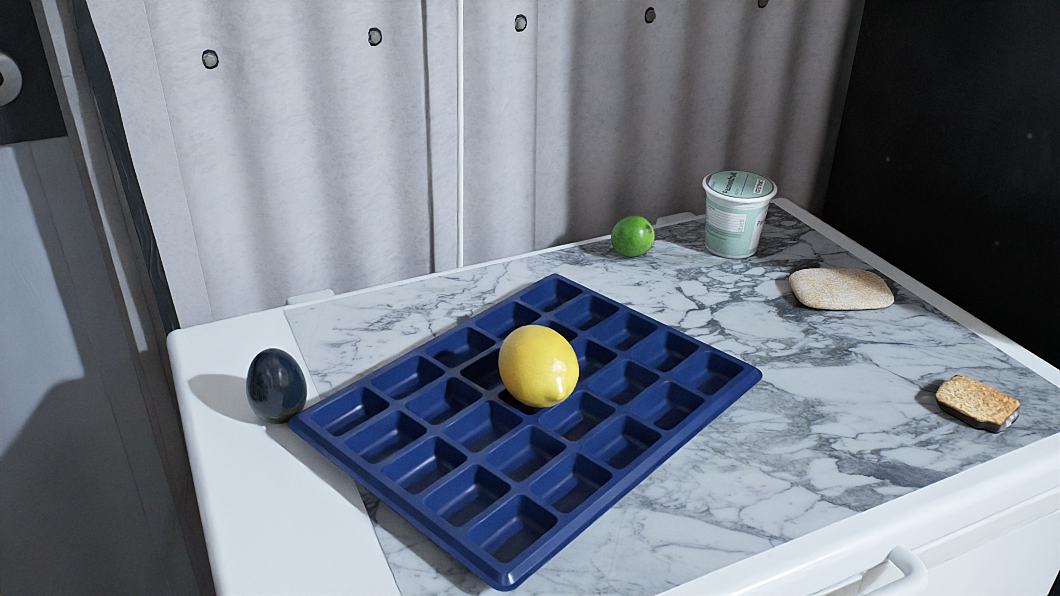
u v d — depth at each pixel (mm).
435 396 683
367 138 880
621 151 1013
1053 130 839
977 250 949
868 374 736
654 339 739
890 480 630
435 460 635
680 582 551
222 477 625
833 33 1066
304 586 545
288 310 808
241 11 765
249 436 662
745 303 828
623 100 979
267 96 809
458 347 749
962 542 649
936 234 996
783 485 624
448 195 959
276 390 647
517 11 891
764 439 666
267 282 914
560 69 926
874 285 838
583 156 1013
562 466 613
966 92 918
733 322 801
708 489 620
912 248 1033
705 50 1014
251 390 650
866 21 1020
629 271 876
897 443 664
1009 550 712
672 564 563
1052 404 705
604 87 969
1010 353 766
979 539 659
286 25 801
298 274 914
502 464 630
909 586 574
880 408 699
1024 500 660
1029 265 895
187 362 740
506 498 579
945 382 710
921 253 1022
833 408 698
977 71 901
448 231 979
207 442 656
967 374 738
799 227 961
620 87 969
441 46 872
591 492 610
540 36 907
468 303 822
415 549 571
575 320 790
